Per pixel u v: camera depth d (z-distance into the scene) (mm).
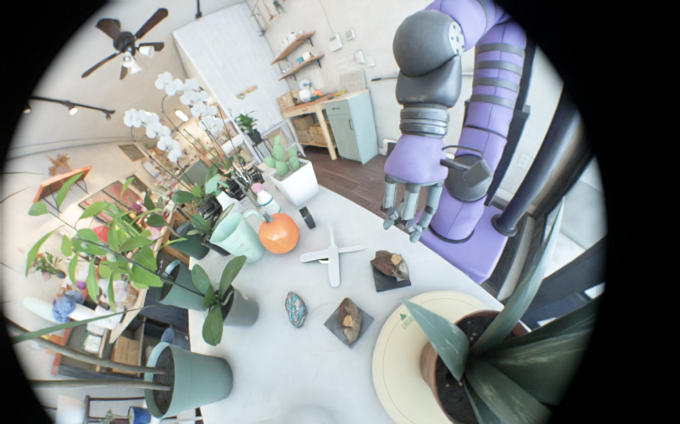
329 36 984
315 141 2336
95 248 167
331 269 365
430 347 151
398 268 264
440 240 364
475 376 66
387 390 174
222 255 593
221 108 2028
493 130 150
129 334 1039
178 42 1022
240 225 413
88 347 524
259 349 326
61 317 386
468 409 68
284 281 417
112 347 776
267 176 913
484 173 86
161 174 3537
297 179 509
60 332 427
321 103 1623
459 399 79
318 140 2240
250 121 1779
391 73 936
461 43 50
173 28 816
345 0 559
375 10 526
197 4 645
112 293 254
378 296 297
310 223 467
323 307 333
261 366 298
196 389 201
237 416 234
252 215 698
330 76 1459
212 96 1900
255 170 898
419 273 283
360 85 1254
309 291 370
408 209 171
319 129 1999
